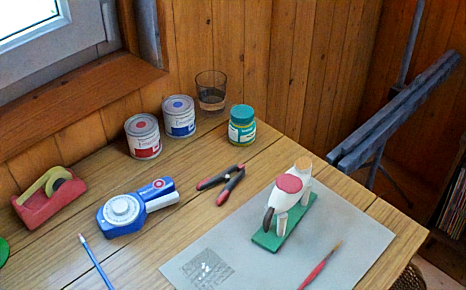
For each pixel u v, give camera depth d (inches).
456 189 49.80
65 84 27.37
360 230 27.69
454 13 51.47
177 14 32.64
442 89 59.61
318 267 25.10
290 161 33.01
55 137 29.78
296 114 57.54
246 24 39.71
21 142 26.77
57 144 30.27
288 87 52.09
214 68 39.75
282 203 24.73
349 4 52.67
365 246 26.66
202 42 36.61
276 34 44.26
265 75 46.86
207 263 25.84
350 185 31.07
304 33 48.28
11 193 28.82
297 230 27.75
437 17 54.02
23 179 29.21
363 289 24.30
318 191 30.45
